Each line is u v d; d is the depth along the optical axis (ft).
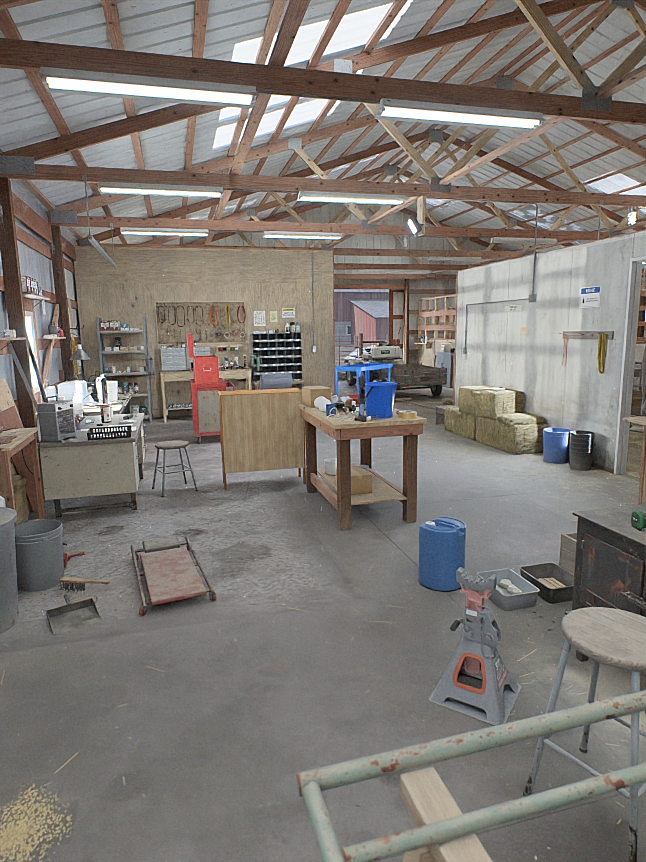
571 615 5.883
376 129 31.698
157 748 6.829
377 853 2.842
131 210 30.378
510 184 41.791
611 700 3.906
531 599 10.036
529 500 16.278
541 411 22.593
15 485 14.156
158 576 10.930
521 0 12.258
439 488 17.674
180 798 6.088
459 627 9.453
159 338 32.374
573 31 24.616
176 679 8.182
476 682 7.980
